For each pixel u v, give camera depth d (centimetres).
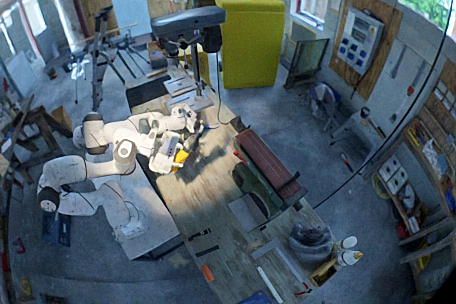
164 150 74.1
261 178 77.3
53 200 50.8
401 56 117.6
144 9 437.1
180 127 109.1
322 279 50.9
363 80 185.3
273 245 70.9
